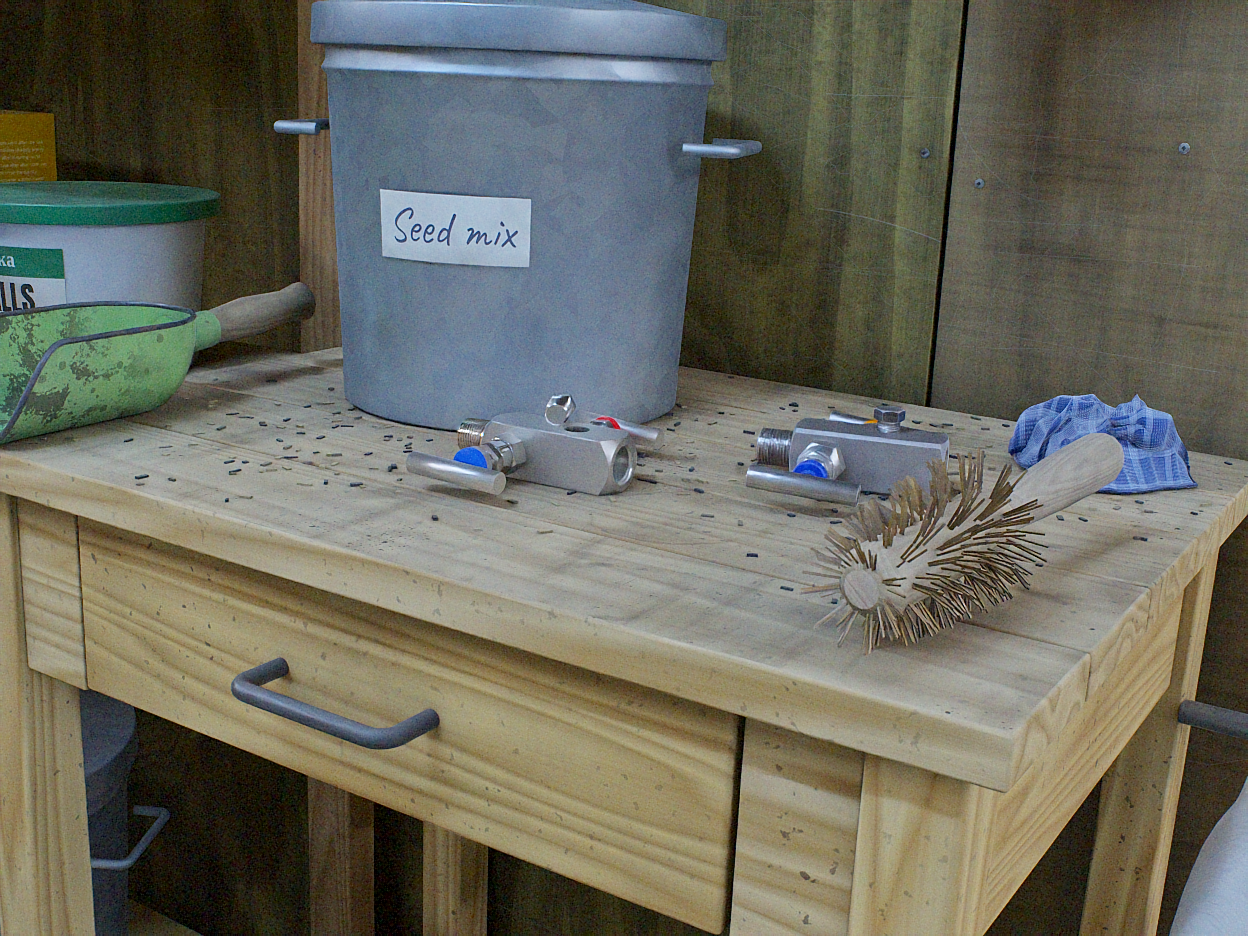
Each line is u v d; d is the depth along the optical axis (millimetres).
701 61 907
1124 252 958
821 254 1076
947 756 533
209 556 769
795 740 597
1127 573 697
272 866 1561
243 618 764
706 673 583
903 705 539
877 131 1034
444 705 697
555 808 672
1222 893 700
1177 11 911
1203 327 940
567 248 872
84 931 961
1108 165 953
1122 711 821
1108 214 959
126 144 1461
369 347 922
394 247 882
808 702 560
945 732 531
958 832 558
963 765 530
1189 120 920
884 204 1042
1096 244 967
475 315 879
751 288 1113
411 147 860
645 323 921
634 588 647
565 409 800
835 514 771
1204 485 863
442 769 707
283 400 970
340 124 902
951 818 558
